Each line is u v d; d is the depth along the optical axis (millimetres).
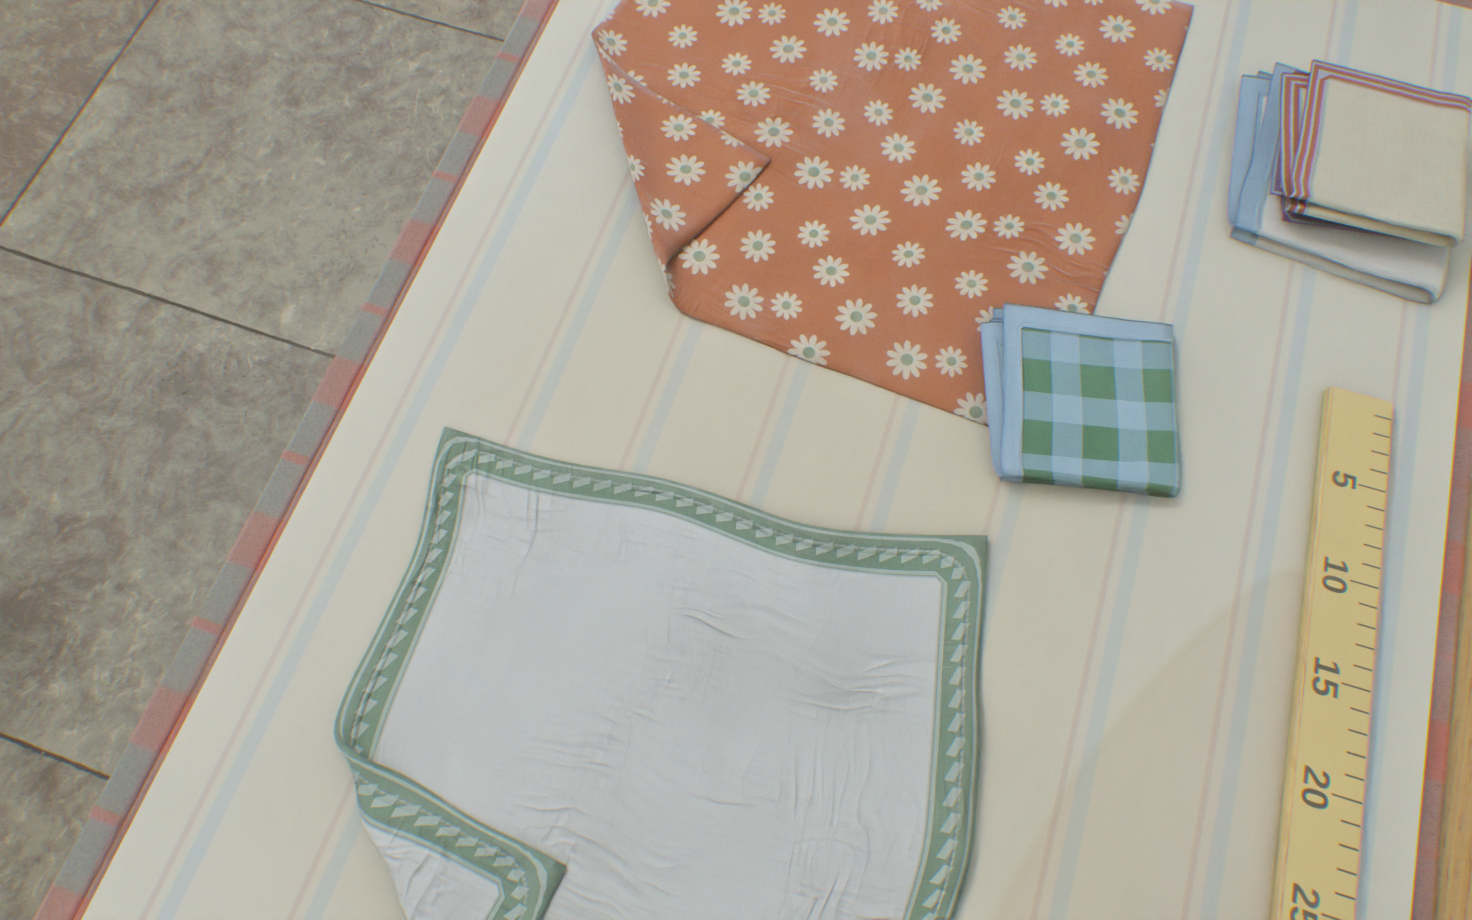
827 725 446
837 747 444
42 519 1333
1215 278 528
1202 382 507
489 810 436
